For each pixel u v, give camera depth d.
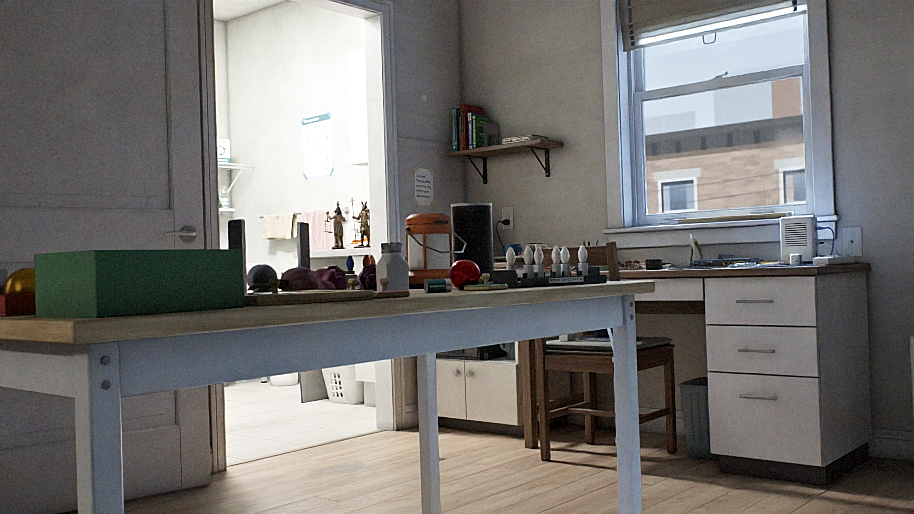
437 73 4.612
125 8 3.136
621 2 4.128
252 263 6.230
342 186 5.984
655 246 4.002
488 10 4.631
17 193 2.891
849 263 3.243
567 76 4.315
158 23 3.219
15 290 1.281
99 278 1.083
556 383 4.211
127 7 3.140
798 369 2.997
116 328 1.062
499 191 4.599
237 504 3.016
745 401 3.120
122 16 3.128
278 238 6.358
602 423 4.194
